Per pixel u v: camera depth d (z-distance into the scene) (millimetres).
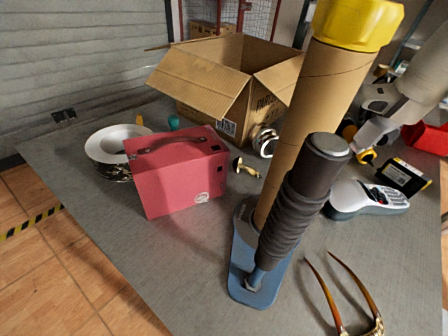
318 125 185
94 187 362
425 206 437
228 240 324
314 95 170
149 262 285
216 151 306
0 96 1200
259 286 270
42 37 1208
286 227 145
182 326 240
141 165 267
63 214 1208
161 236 314
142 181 267
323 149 102
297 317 261
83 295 942
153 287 264
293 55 588
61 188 351
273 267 204
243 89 403
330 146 104
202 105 385
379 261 332
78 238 1121
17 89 1236
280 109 607
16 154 1392
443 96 364
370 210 381
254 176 428
